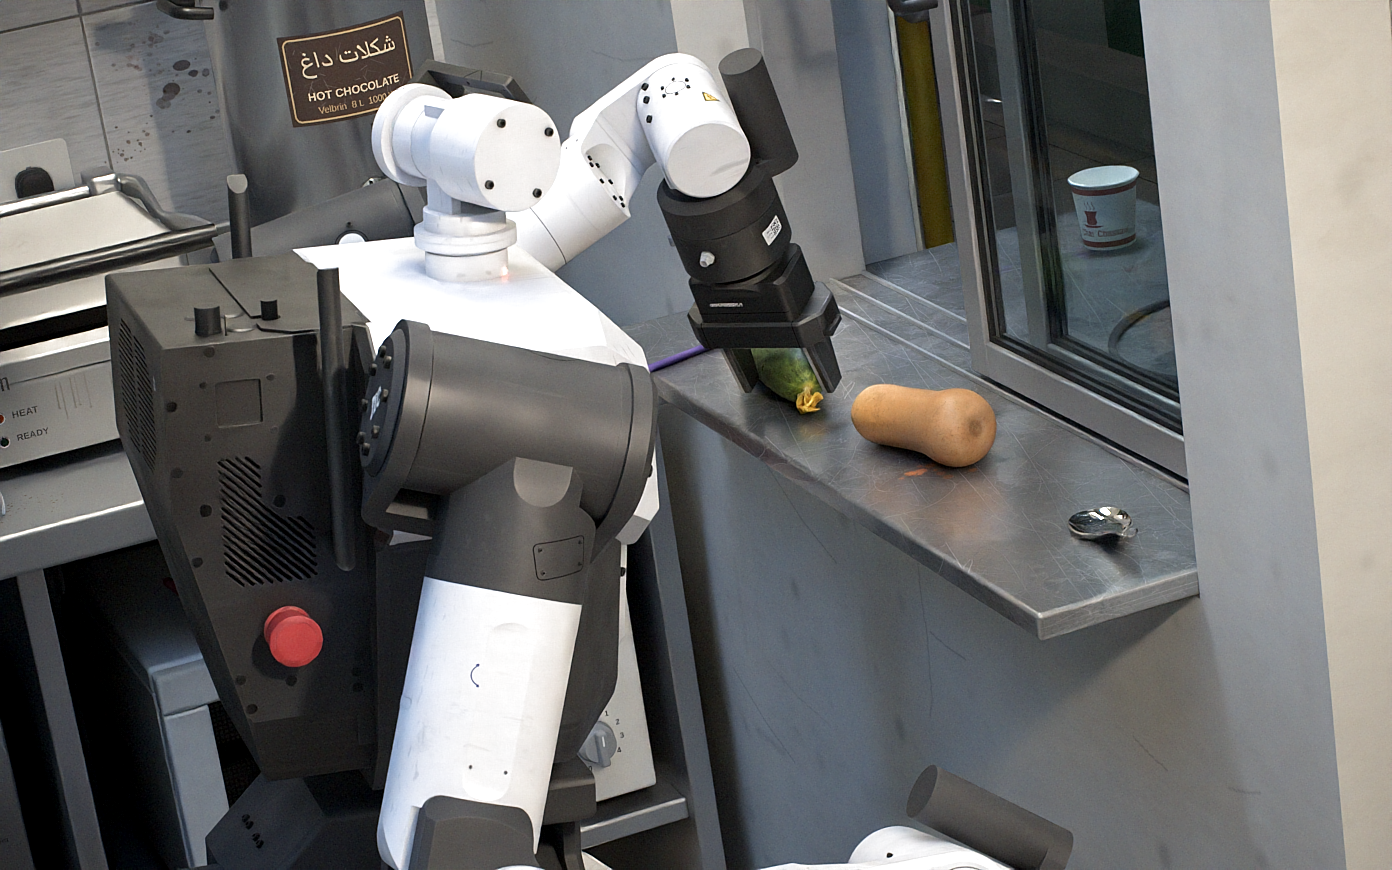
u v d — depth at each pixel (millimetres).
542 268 2175
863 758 3035
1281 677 2270
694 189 2604
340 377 2016
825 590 3017
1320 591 2192
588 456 1938
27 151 3527
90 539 3015
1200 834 2444
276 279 2164
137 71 3552
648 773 3334
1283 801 2313
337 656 2107
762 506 3111
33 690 3110
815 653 3080
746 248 2665
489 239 2135
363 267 2188
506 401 1925
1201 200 2206
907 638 2866
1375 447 2177
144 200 3324
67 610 3654
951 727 2826
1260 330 2178
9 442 3114
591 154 2668
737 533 3192
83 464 3145
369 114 3243
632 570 3328
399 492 1975
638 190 3205
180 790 3158
